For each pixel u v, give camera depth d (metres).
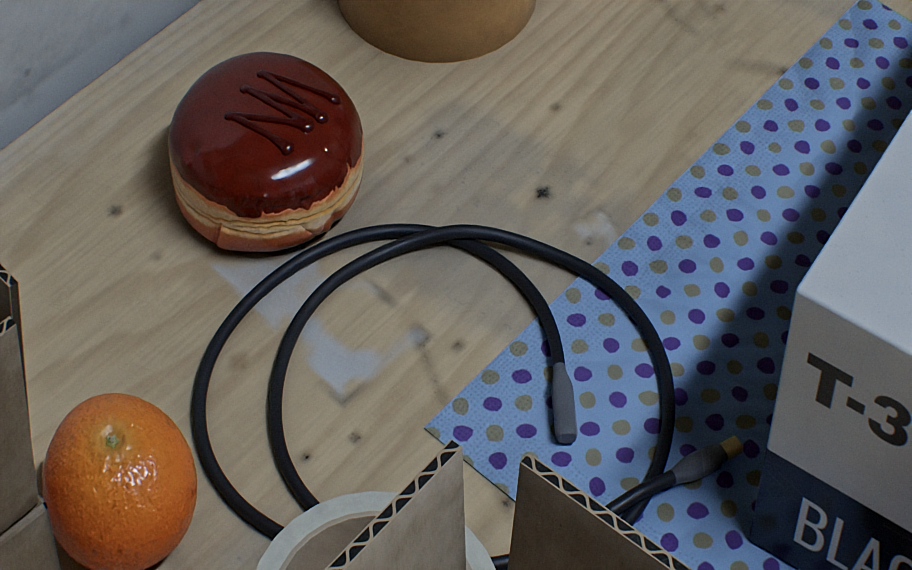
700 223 0.857
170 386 0.793
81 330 0.811
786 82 0.920
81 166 0.875
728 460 0.772
